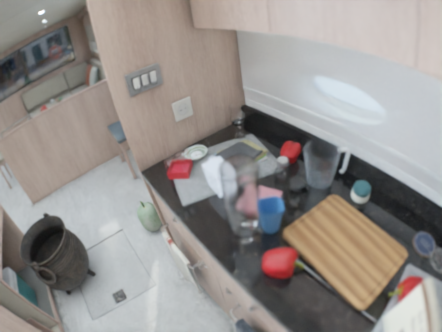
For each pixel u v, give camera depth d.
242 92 1.188
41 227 1.444
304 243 0.649
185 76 0.968
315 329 0.466
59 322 1.207
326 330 0.457
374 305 0.468
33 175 2.230
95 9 0.629
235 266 0.648
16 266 1.522
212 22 0.775
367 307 0.471
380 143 0.691
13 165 2.020
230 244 0.708
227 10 0.687
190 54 0.933
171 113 1.008
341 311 0.485
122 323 1.310
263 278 0.607
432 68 0.306
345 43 0.452
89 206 2.230
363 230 0.637
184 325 1.295
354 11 0.387
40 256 1.463
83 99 2.299
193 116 1.081
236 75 1.119
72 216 2.143
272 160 0.969
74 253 1.367
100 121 2.532
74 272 1.328
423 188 0.601
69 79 4.105
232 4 0.655
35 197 2.331
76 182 2.566
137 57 0.811
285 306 0.533
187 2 0.811
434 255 0.499
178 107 1.004
